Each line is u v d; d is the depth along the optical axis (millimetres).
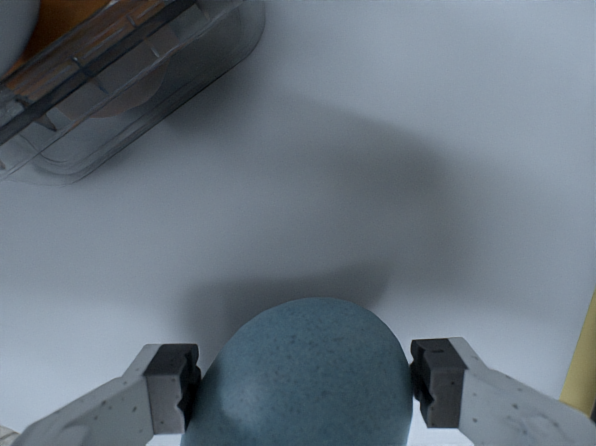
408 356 142
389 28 152
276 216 147
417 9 152
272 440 84
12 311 147
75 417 78
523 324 142
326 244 146
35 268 148
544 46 150
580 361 140
